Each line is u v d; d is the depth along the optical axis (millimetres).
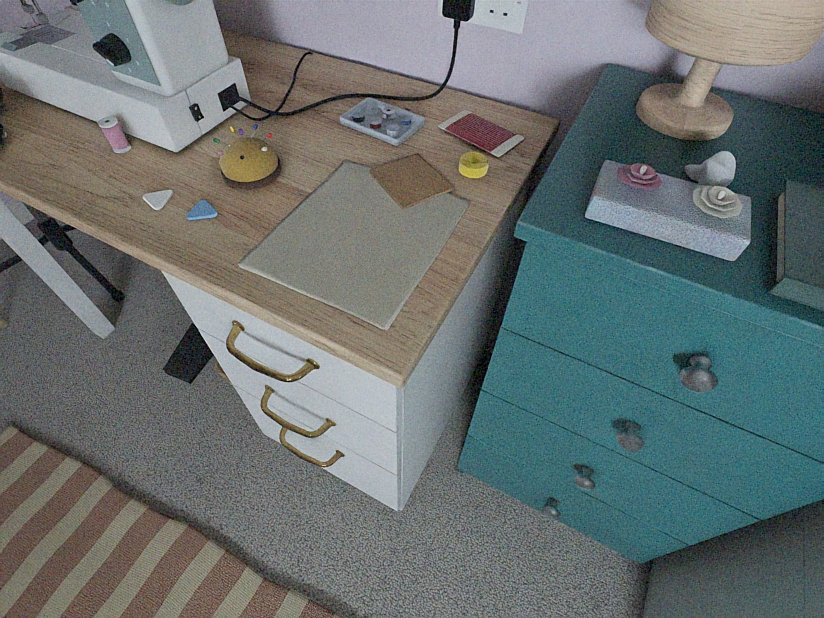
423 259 551
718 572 764
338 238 572
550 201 469
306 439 941
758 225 451
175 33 598
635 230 438
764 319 395
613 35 648
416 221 592
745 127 560
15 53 707
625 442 598
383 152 688
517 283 530
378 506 1083
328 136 713
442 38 770
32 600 957
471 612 956
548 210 461
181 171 655
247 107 763
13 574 985
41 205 619
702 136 537
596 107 585
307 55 882
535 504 996
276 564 1007
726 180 465
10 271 1524
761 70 597
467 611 957
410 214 600
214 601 957
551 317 543
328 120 741
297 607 948
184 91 644
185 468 1133
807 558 593
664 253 426
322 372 616
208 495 1094
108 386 1268
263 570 999
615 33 646
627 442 596
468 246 568
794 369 430
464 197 626
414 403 675
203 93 672
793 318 382
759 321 398
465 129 714
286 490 1103
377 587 982
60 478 1104
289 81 819
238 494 1096
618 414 616
